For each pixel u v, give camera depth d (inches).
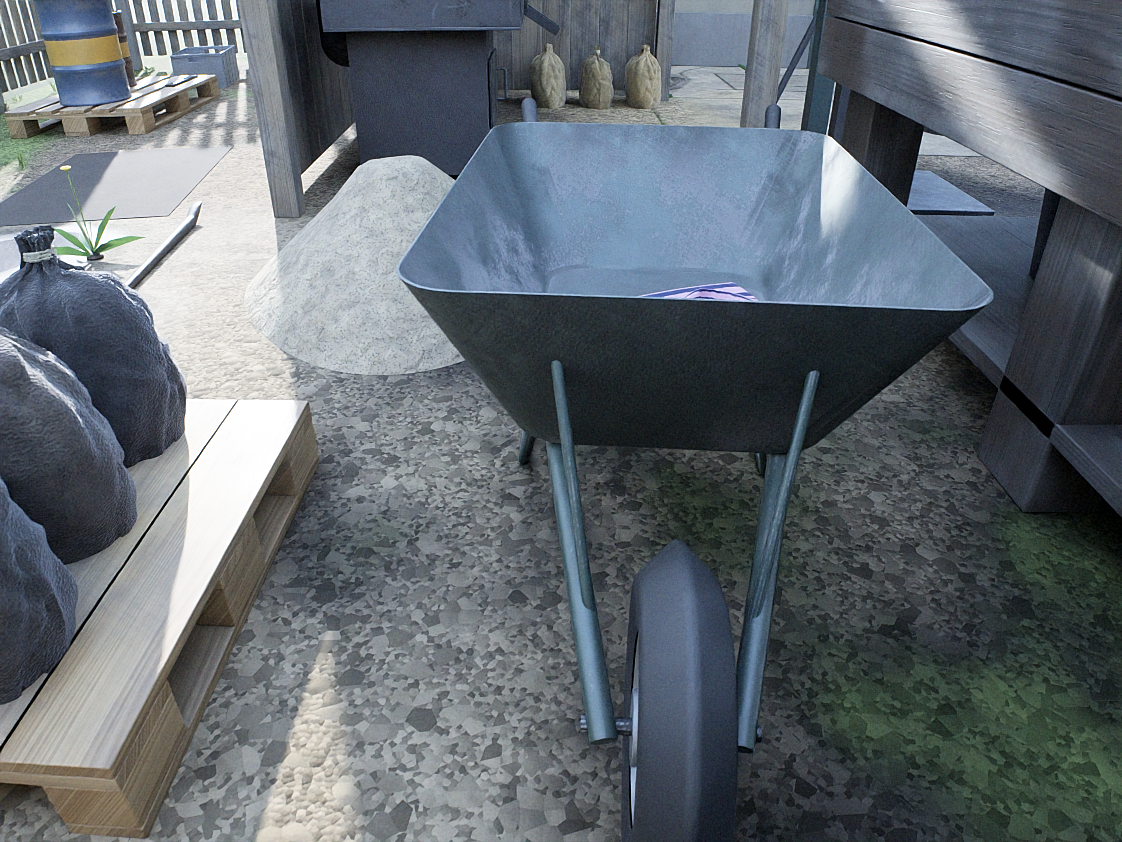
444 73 121.62
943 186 121.82
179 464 52.01
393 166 82.50
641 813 25.95
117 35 169.75
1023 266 79.05
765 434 36.91
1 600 33.21
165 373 52.09
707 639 27.05
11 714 34.83
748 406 35.17
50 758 32.97
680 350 32.29
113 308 47.70
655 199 58.41
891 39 69.83
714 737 25.43
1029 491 56.13
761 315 30.22
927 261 36.46
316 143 137.37
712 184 58.00
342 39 126.29
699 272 58.68
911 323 29.98
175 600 41.33
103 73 167.15
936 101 62.02
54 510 40.70
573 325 31.45
